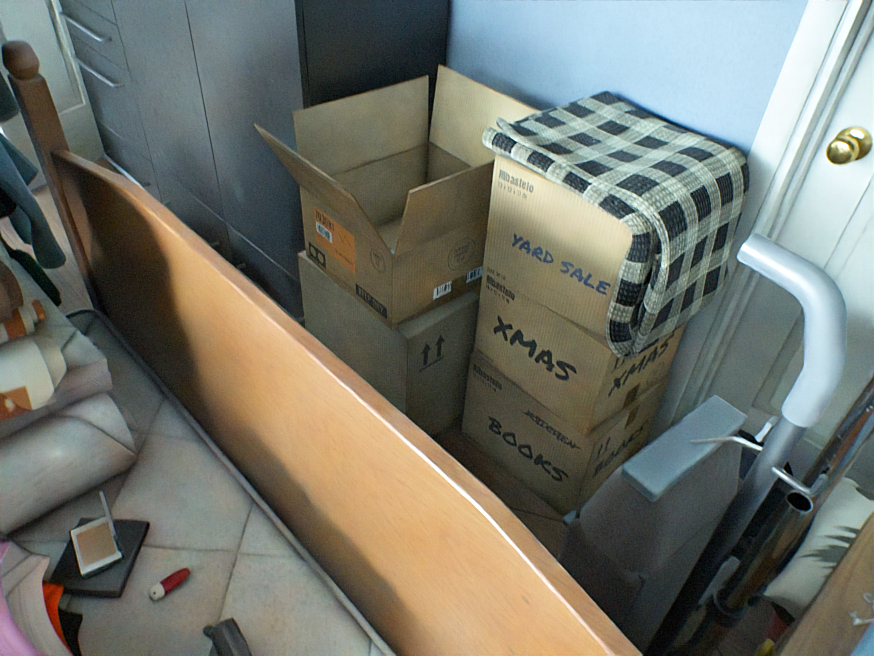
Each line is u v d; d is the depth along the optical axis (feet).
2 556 2.199
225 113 6.126
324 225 5.165
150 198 2.987
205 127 6.576
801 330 4.910
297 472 2.946
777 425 2.265
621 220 3.713
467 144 5.530
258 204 6.435
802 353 4.956
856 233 4.351
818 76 3.844
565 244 4.245
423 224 4.509
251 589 3.021
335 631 2.899
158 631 2.858
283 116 5.387
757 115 4.182
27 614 2.263
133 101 7.724
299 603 2.984
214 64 5.877
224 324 2.817
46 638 2.208
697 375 5.380
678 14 4.276
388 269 4.677
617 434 5.188
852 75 3.964
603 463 5.335
